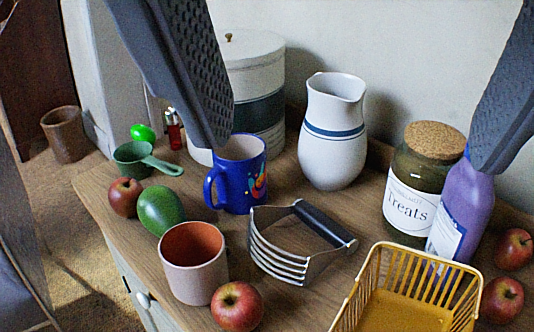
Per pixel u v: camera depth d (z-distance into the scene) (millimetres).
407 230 522
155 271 513
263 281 499
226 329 405
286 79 839
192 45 104
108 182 687
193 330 435
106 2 82
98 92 1897
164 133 2258
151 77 106
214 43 119
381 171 695
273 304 468
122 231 579
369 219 592
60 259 1550
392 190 524
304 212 574
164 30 89
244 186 579
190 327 438
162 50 95
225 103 138
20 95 2052
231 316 396
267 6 787
